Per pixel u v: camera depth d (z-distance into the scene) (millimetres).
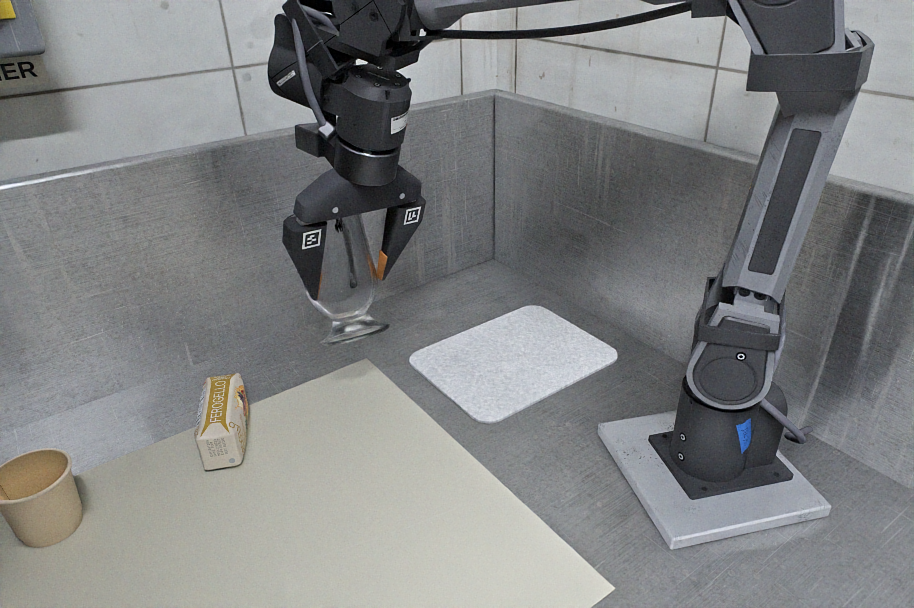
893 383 575
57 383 701
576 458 635
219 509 588
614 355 776
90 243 665
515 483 609
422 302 903
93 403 727
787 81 401
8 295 641
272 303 815
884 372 579
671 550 541
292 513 582
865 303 573
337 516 578
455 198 921
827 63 390
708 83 654
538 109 828
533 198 890
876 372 584
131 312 717
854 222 559
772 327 482
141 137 676
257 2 691
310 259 611
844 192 558
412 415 694
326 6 552
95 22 616
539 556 537
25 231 628
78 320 688
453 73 867
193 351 778
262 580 524
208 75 691
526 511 578
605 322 847
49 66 608
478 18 856
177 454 651
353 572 528
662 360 772
